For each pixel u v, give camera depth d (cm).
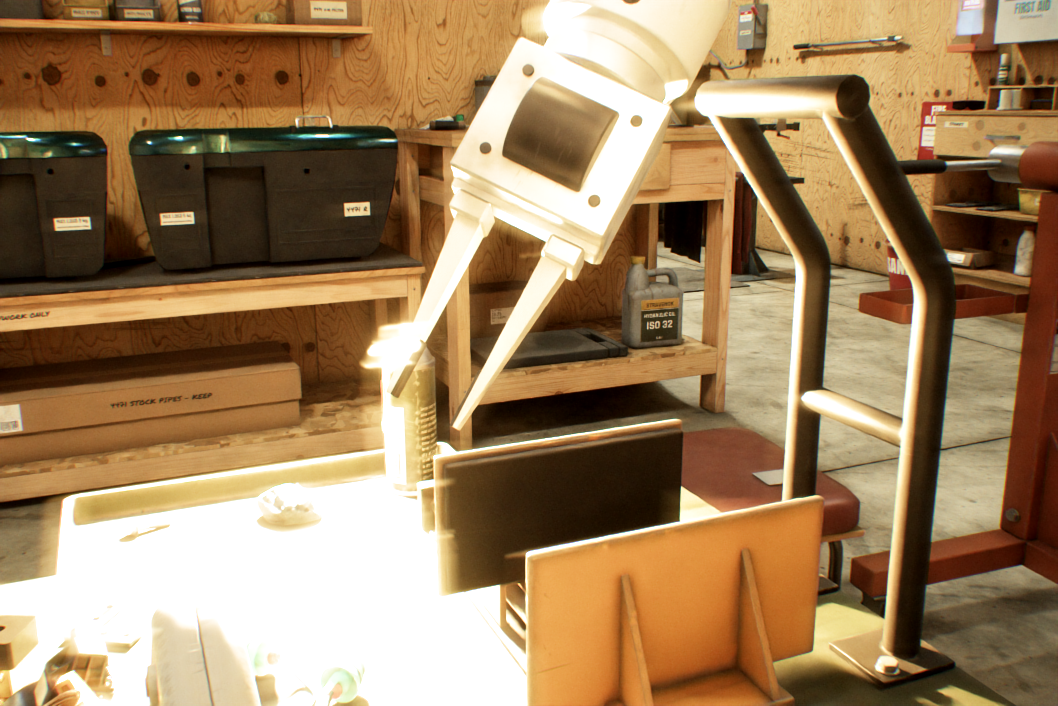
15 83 258.2
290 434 261.3
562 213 47.3
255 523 111.7
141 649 77.4
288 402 265.8
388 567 90.7
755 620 62.4
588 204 47.3
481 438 285.8
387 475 120.4
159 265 263.1
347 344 309.7
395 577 88.8
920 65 500.7
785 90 64.3
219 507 116.3
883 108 527.4
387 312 312.6
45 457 243.8
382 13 291.1
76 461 242.9
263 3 277.6
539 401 320.6
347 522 111.8
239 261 254.8
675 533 60.8
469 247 49.5
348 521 112.0
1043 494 175.3
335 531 98.5
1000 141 414.7
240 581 88.3
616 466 78.2
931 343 68.2
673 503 81.3
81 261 237.1
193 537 108.3
